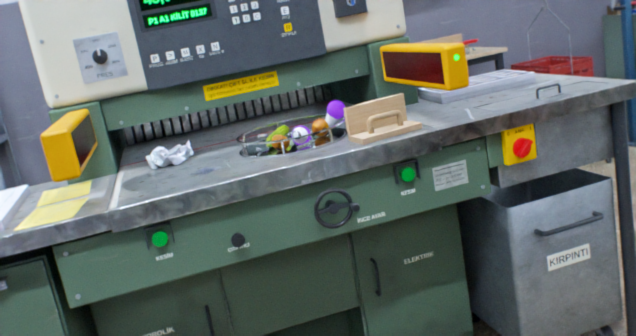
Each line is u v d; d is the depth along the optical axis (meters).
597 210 2.040
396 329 2.191
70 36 1.964
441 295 2.213
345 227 1.808
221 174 1.758
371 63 2.233
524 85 2.221
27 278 1.662
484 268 2.200
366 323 2.159
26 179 3.789
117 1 1.981
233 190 1.670
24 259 1.676
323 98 2.803
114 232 1.610
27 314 1.678
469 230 2.246
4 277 1.635
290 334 2.352
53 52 1.960
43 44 1.949
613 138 2.013
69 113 1.943
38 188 2.075
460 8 4.306
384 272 2.141
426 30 4.271
